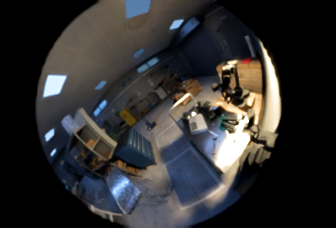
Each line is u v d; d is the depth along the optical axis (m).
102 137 1.161
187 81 2.697
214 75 2.716
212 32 1.178
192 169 0.838
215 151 0.361
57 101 0.614
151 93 4.753
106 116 4.417
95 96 2.955
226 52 1.396
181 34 2.128
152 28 1.334
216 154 0.338
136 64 3.823
